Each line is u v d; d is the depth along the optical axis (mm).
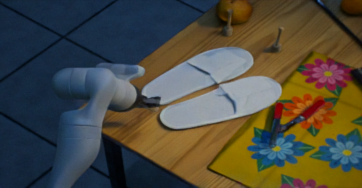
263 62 1979
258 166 1798
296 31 2040
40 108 2764
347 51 2001
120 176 2219
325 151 1823
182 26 2988
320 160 1808
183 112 1879
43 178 2600
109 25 2990
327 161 1807
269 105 1890
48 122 2730
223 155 1815
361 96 1915
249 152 1820
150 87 1925
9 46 2928
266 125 1864
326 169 1794
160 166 1803
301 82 1939
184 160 1811
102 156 2650
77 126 1428
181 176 1786
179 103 1893
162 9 3038
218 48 1995
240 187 1770
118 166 2154
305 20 2062
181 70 1956
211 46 2009
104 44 2935
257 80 1924
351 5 2029
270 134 1849
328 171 1791
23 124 2724
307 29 2044
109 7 3044
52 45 2931
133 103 1630
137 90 1645
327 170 1793
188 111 1880
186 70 1955
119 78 1623
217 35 2031
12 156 2649
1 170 2617
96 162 2636
